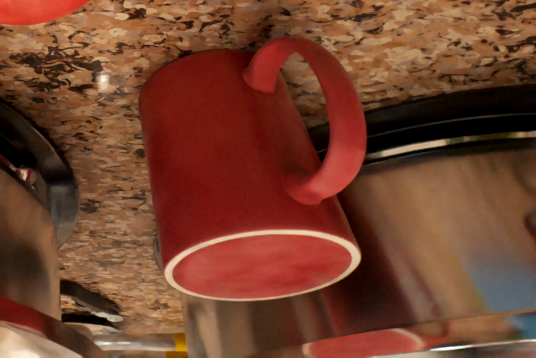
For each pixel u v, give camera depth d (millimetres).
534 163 248
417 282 234
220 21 237
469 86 264
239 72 237
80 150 321
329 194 182
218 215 192
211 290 231
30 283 260
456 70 256
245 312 293
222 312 311
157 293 507
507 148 258
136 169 335
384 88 268
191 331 351
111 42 249
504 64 252
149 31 243
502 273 220
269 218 184
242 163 202
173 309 542
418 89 267
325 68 188
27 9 142
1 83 275
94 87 275
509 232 230
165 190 221
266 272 215
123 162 330
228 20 236
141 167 333
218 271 216
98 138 310
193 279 223
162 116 243
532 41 240
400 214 256
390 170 272
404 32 238
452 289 225
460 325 195
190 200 205
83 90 277
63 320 558
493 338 187
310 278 218
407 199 258
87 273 474
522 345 183
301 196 188
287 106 230
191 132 223
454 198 248
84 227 402
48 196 358
